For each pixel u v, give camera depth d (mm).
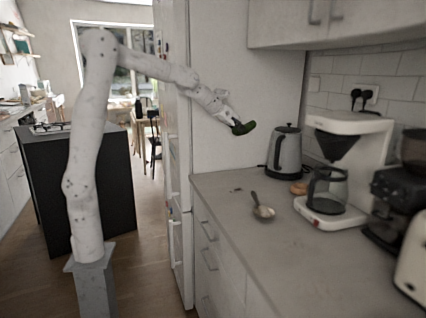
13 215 2611
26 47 5098
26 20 5794
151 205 2908
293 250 785
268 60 1288
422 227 586
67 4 5894
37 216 2540
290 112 1415
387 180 751
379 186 761
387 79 975
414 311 612
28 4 5739
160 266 2038
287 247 797
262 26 1055
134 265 2048
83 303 1015
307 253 773
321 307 603
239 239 831
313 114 863
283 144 1225
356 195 936
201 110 1262
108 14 6155
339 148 831
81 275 974
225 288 1009
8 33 4884
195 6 1117
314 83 1305
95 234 949
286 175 1254
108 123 2421
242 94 1300
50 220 2028
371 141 858
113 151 2167
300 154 1256
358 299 626
